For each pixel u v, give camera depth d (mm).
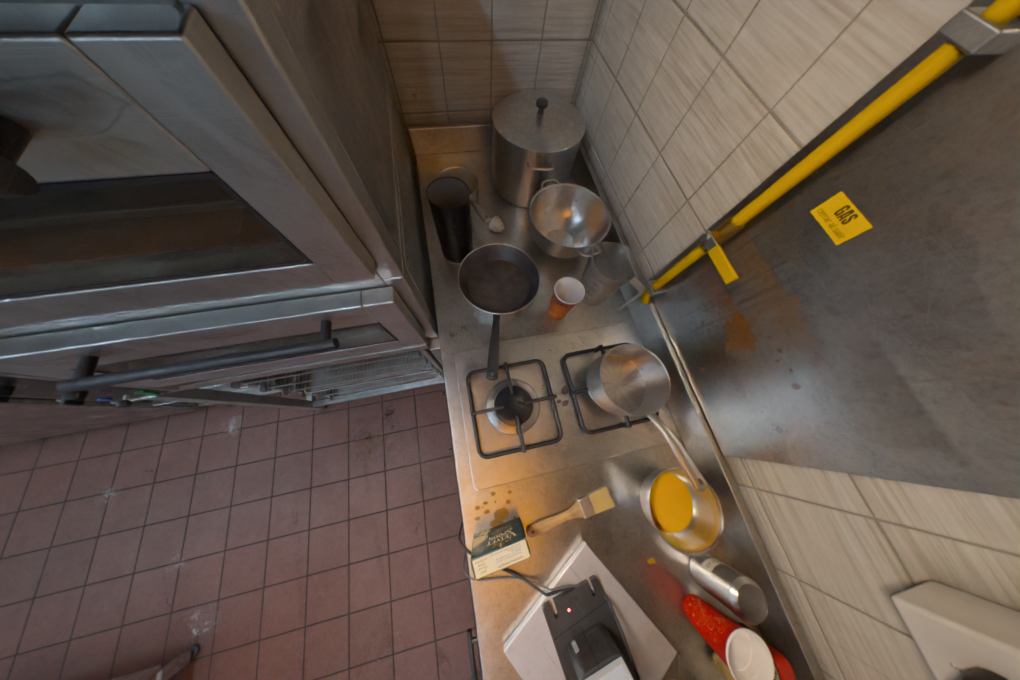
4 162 139
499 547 420
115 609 1061
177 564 1124
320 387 1072
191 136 174
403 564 1179
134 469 1233
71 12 133
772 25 330
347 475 1286
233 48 164
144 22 134
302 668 1040
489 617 455
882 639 328
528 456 546
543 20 627
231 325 405
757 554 454
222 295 333
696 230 482
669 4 458
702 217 466
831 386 329
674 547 452
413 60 647
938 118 229
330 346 432
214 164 192
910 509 287
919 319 256
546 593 451
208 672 1018
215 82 152
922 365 259
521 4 595
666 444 580
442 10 580
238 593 1105
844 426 323
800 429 370
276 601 1105
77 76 140
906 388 271
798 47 311
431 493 1285
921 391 262
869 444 305
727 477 490
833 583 368
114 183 191
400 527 1227
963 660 231
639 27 528
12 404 736
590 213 713
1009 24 186
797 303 348
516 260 709
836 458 336
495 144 688
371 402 1416
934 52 210
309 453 1308
